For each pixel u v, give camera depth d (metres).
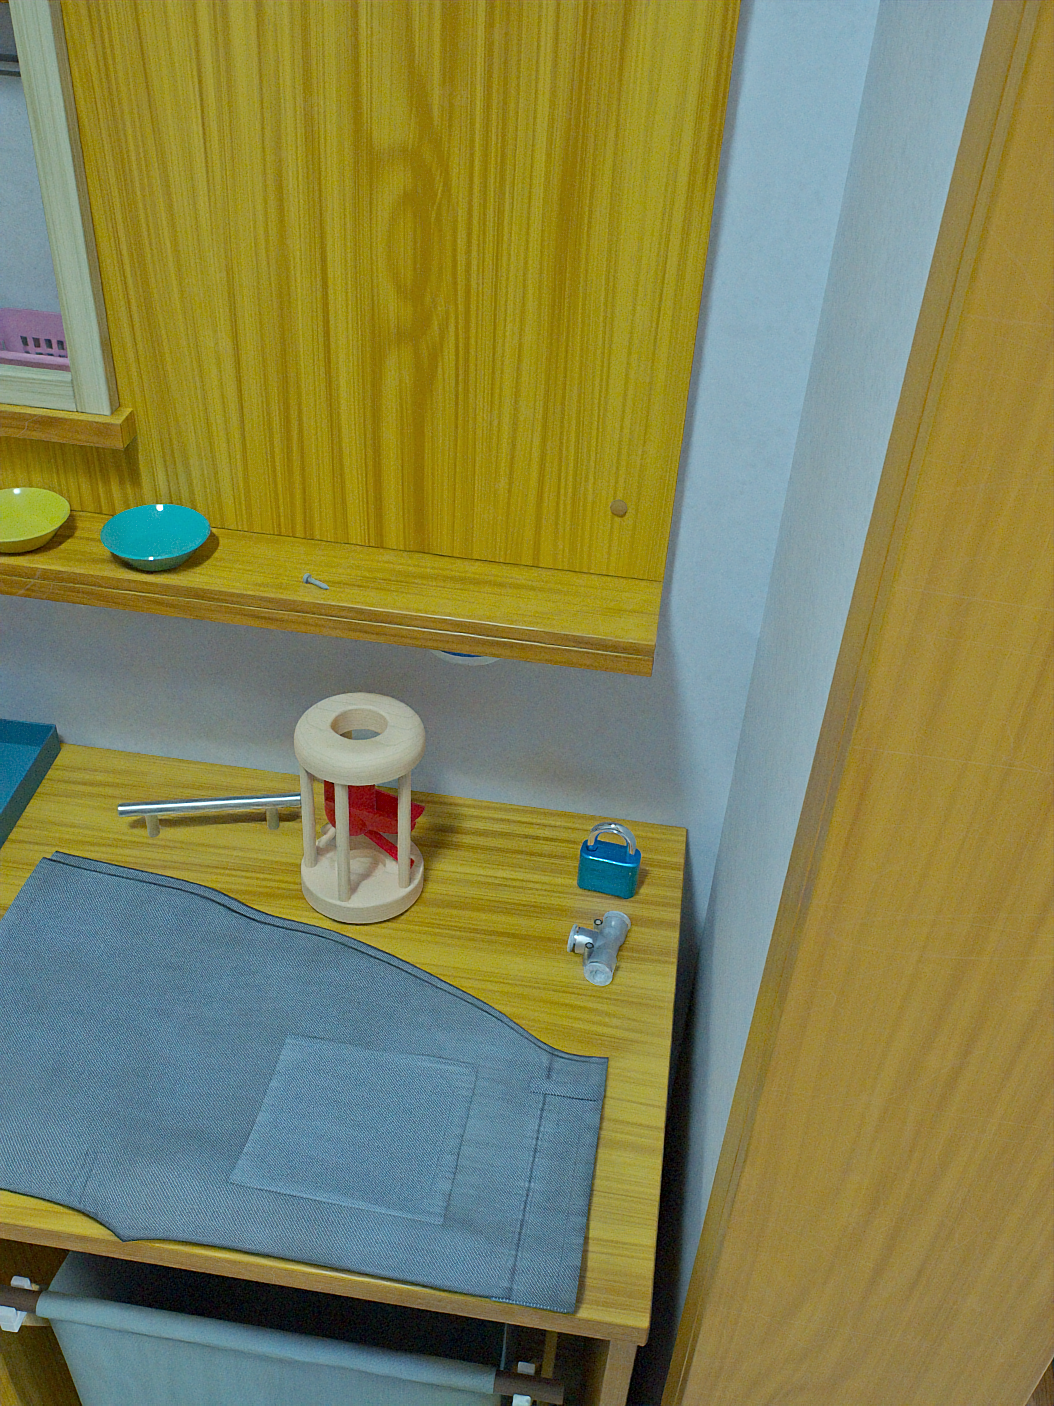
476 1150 0.902
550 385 0.936
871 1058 0.556
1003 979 0.518
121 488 1.038
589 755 1.155
